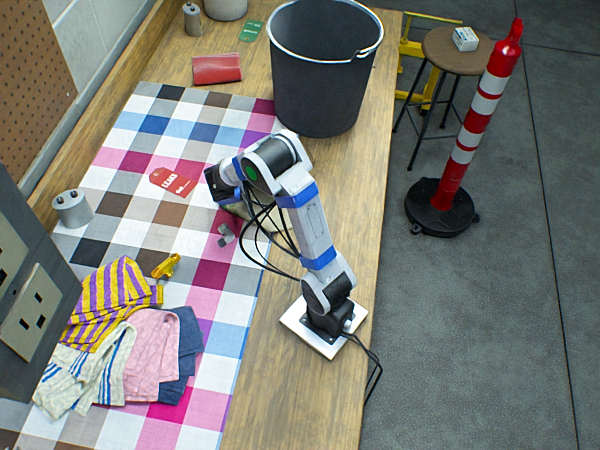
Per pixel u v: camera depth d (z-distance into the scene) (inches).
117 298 39.74
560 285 86.24
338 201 49.52
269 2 69.98
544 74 121.23
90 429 35.96
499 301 83.88
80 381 36.79
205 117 55.57
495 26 132.54
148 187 49.37
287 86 49.74
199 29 63.79
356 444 36.31
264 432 36.51
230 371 38.98
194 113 55.88
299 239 34.04
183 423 36.54
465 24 132.36
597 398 74.81
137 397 36.53
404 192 96.97
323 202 49.36
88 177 49.78
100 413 36.65
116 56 56.02
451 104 100.59
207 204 48.47
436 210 91.31
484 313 82.44
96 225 46.44
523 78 119.86
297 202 31.42
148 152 52.11
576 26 134.70
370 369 76.03
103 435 35.77
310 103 50.09
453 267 87.43
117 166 50.80
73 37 46.98
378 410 72.47
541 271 87.75
